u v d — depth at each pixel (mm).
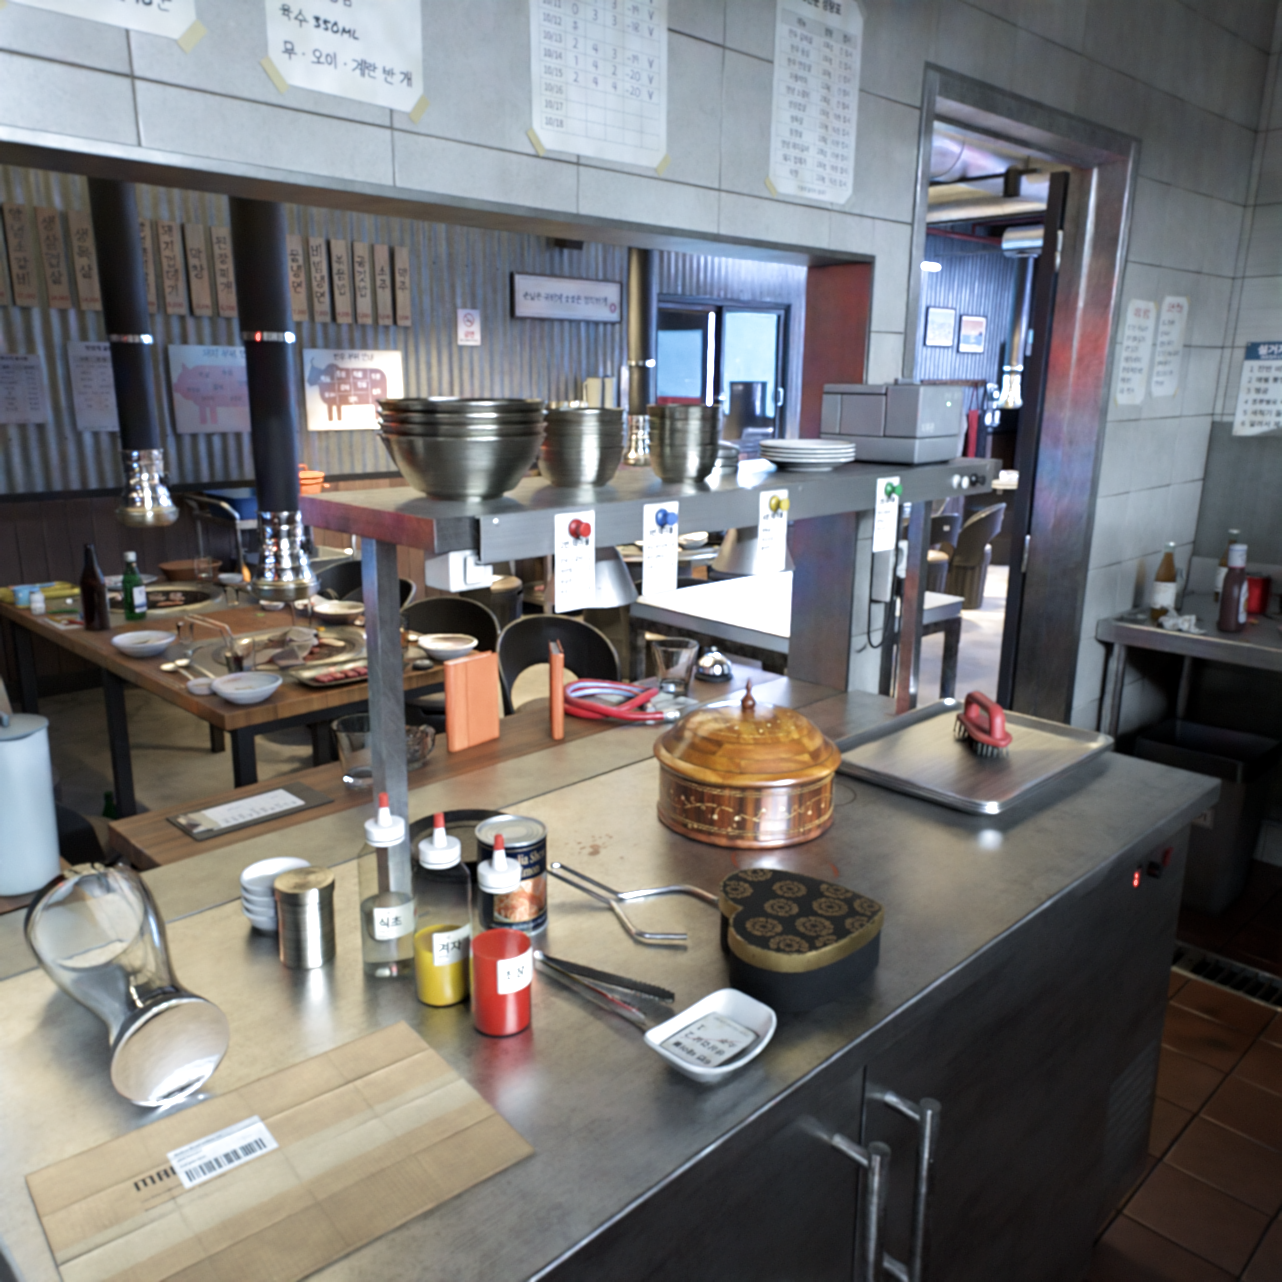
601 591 1466
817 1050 1074
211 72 1175
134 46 1120
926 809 1665
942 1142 1303
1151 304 2993
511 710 3571
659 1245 929
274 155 1236
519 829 1296
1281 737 3498
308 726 4770
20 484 4964
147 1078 980
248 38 1196
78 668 5271
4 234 4755
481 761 1845
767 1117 996
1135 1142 1945
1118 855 1529
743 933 1157
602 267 7140
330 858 1476
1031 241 8539
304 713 2798
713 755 1518
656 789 1730
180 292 5283
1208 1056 2575
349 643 3246
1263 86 3250
